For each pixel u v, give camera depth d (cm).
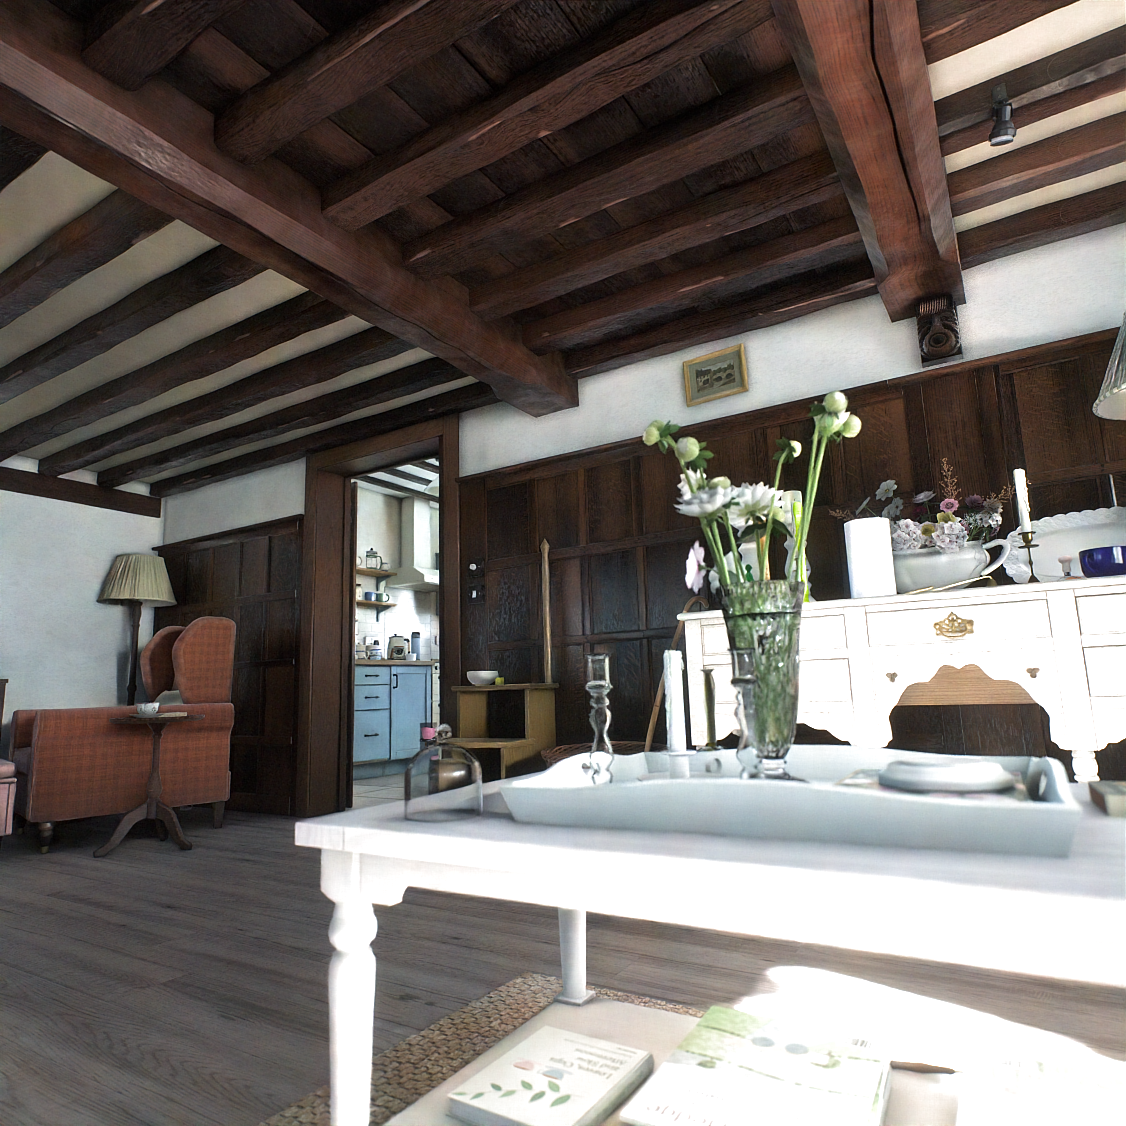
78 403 362.1
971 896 51.2
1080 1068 82.9
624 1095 92.4
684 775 98.2
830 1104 79.6
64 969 182.1
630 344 318.2
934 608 200.8
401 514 719.9
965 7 161.1
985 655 193.4
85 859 310.7
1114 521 218.4
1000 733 236.2
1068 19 172.6
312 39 170.8
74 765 336.9
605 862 65.5
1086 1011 141.6
